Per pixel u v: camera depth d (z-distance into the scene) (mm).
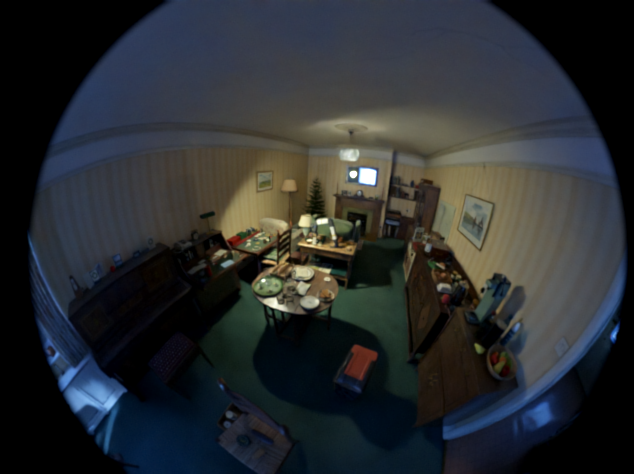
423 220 3226
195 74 482
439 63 414
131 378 714
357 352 1363
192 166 1716
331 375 1582
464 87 526
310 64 670
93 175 445
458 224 2009
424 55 397
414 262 2601
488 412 524
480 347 737
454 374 834
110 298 682
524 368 439
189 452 468
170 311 1269
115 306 725
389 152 4067
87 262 536
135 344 792
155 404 722
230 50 384
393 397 1317
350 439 945
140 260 1095
